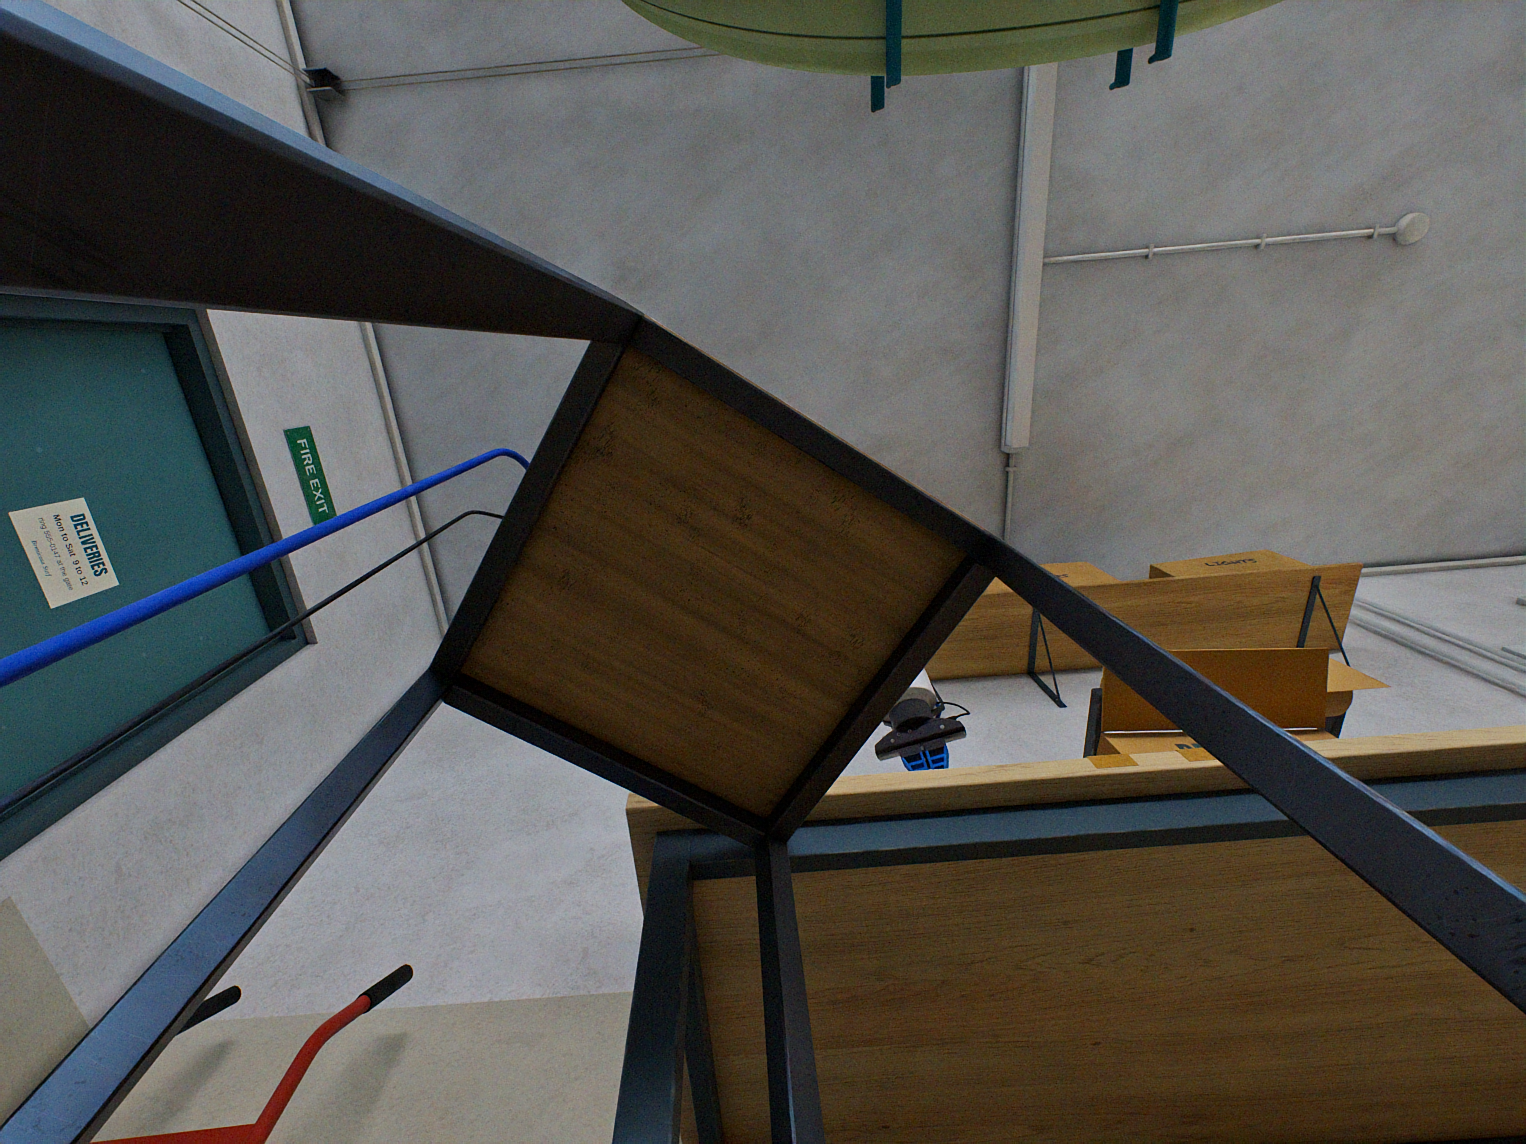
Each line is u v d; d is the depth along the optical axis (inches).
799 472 19.32
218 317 64.76
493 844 62.34
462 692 20.70
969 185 87.05
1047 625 82.28
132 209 2.59
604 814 65.15
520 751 77.13
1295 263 90.83
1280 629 82.87
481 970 49.31
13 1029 42.51
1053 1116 31.92
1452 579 101.20
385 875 59.62
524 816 65.87
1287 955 28.33
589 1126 38.61
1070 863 26.40
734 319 92.48
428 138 84.46
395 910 55.59
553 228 88.23
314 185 3.46
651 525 19.83
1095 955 28.19
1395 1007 29.54
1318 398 97.27
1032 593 16.13
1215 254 90.31
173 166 2.66
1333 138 85.67
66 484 52.29
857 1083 30.90
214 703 61.84
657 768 22.69
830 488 19.50
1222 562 86.25
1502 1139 32.72
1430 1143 32.81
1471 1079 31.33
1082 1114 31.89
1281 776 9.01
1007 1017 29.46
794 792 22.60
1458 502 103.12
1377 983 28.99
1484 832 26.10
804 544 20.10
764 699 21.99
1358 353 95.10
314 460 77.57
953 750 70.38
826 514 19.78
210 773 59.45
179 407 63.65
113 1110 9.55
